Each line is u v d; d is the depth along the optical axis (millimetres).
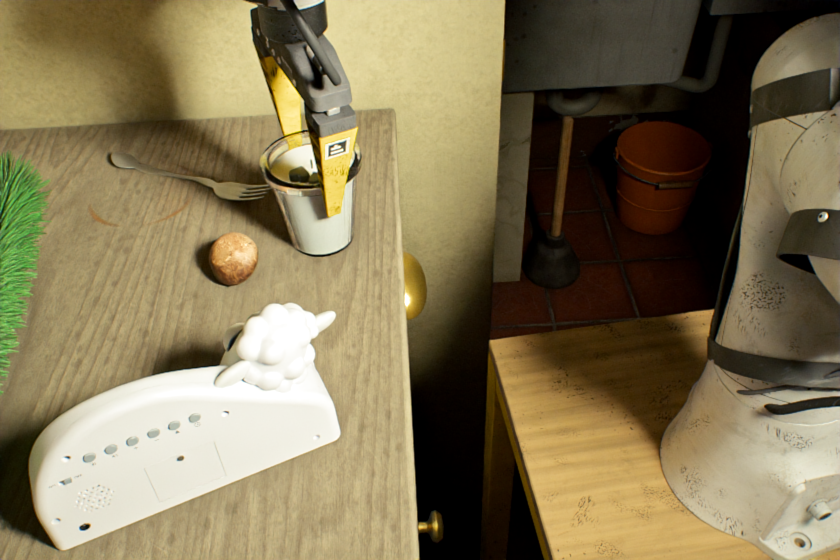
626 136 2077
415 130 963
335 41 879
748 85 1871
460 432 1395
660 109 2259
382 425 615
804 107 485
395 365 658
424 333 1214
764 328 555
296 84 601
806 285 548
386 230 780
